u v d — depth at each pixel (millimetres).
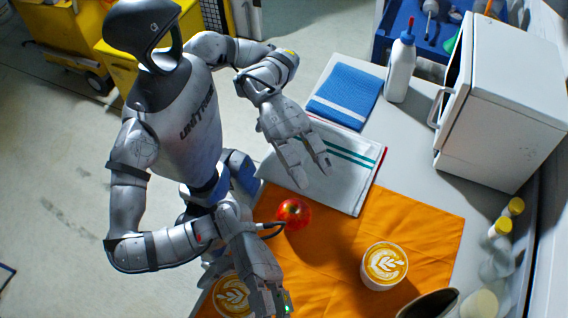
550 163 682
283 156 641
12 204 1835
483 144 678
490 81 588
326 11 2607
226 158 1075
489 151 685
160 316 1500
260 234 754
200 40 748
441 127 710
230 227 560
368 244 729
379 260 642
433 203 770
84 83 2344
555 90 576
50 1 1678
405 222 750
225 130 2041
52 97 2299
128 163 604
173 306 1526
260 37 2398
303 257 722
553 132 562
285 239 745
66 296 1542
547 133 571
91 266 1631
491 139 657
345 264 709
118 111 2171
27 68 2528
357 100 930
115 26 523
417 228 741
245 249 526
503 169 705
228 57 769
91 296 1546
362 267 644
